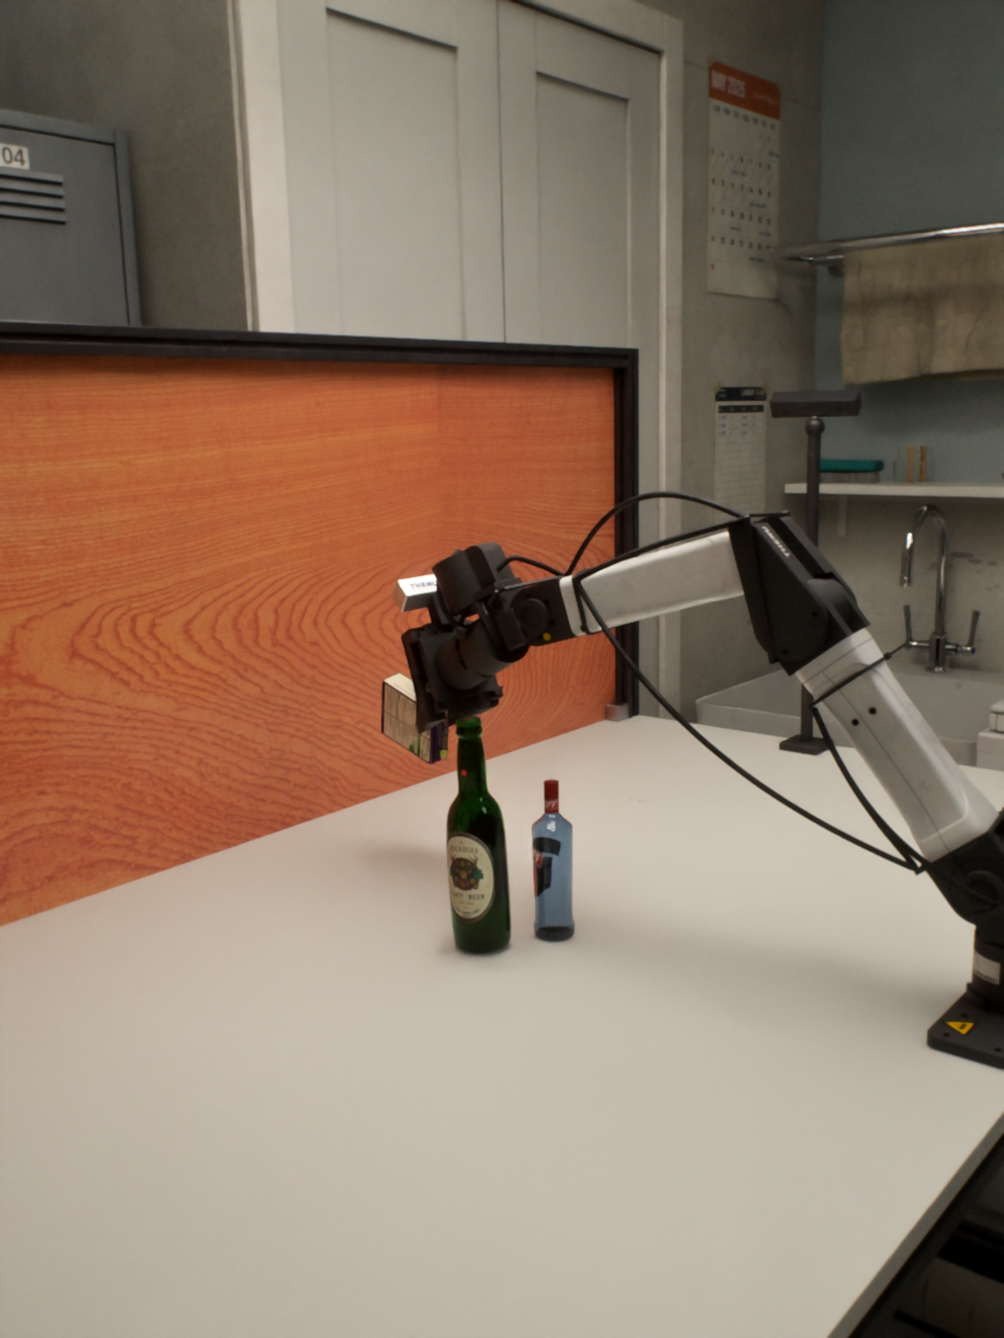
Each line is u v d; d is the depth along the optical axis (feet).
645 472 7.717
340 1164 2.815
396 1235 2.566
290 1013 3.539
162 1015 3.546
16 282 5.232
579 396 6.343
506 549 6.033
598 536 6.607
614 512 3.827
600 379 6.465
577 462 6.392
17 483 4.076
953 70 8.295
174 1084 3.174
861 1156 2.798
